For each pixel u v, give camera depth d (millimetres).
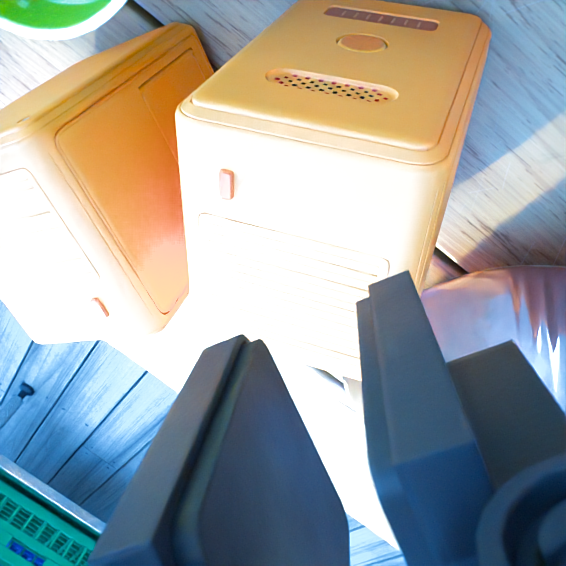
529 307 237
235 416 57
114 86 212
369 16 210
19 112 211
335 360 193
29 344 1678
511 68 228
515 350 59
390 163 144
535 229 266
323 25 201
